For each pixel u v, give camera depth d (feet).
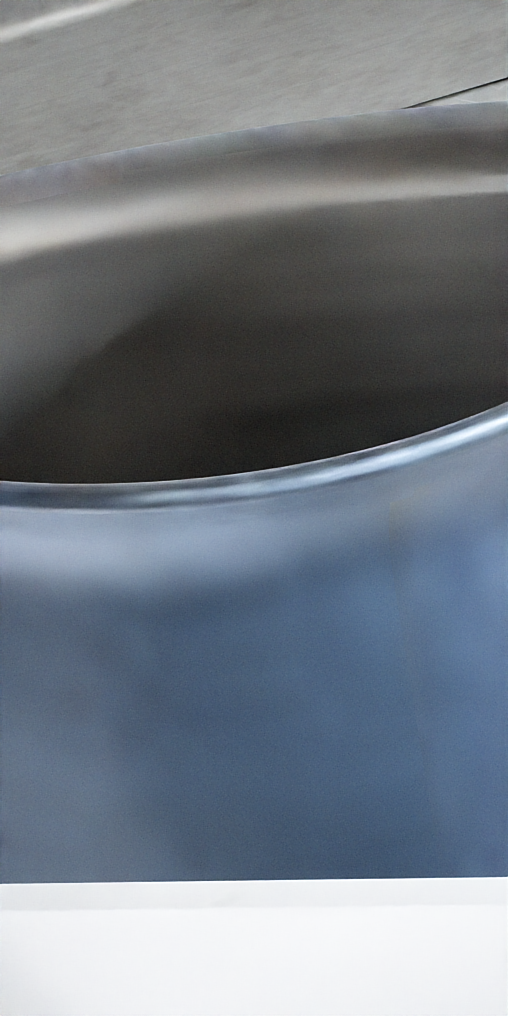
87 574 0.312
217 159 0.567
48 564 0.313
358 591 0.310
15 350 0.571
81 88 1.658
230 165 0.567
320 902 0.257
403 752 0.319
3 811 0.337
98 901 0.259
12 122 1.672
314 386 0.578
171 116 1.726
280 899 0.259
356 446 0.582
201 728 0.317
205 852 0.325
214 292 0.572
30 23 1.579
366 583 0.310
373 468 0.296
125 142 1.740
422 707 0.317
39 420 0.576
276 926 0.250
